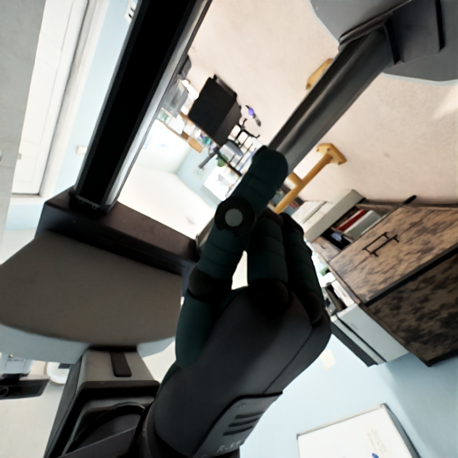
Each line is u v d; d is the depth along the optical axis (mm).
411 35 309
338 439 889
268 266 66
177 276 529
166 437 75
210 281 71
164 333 371
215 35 1311
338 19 378
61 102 1284
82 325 289
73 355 292
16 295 264
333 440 902
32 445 921
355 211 1817
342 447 855
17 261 296
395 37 327
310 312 68
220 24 1155
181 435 72
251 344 61
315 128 398
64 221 368
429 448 667
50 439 189
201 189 6831
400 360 935
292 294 69
